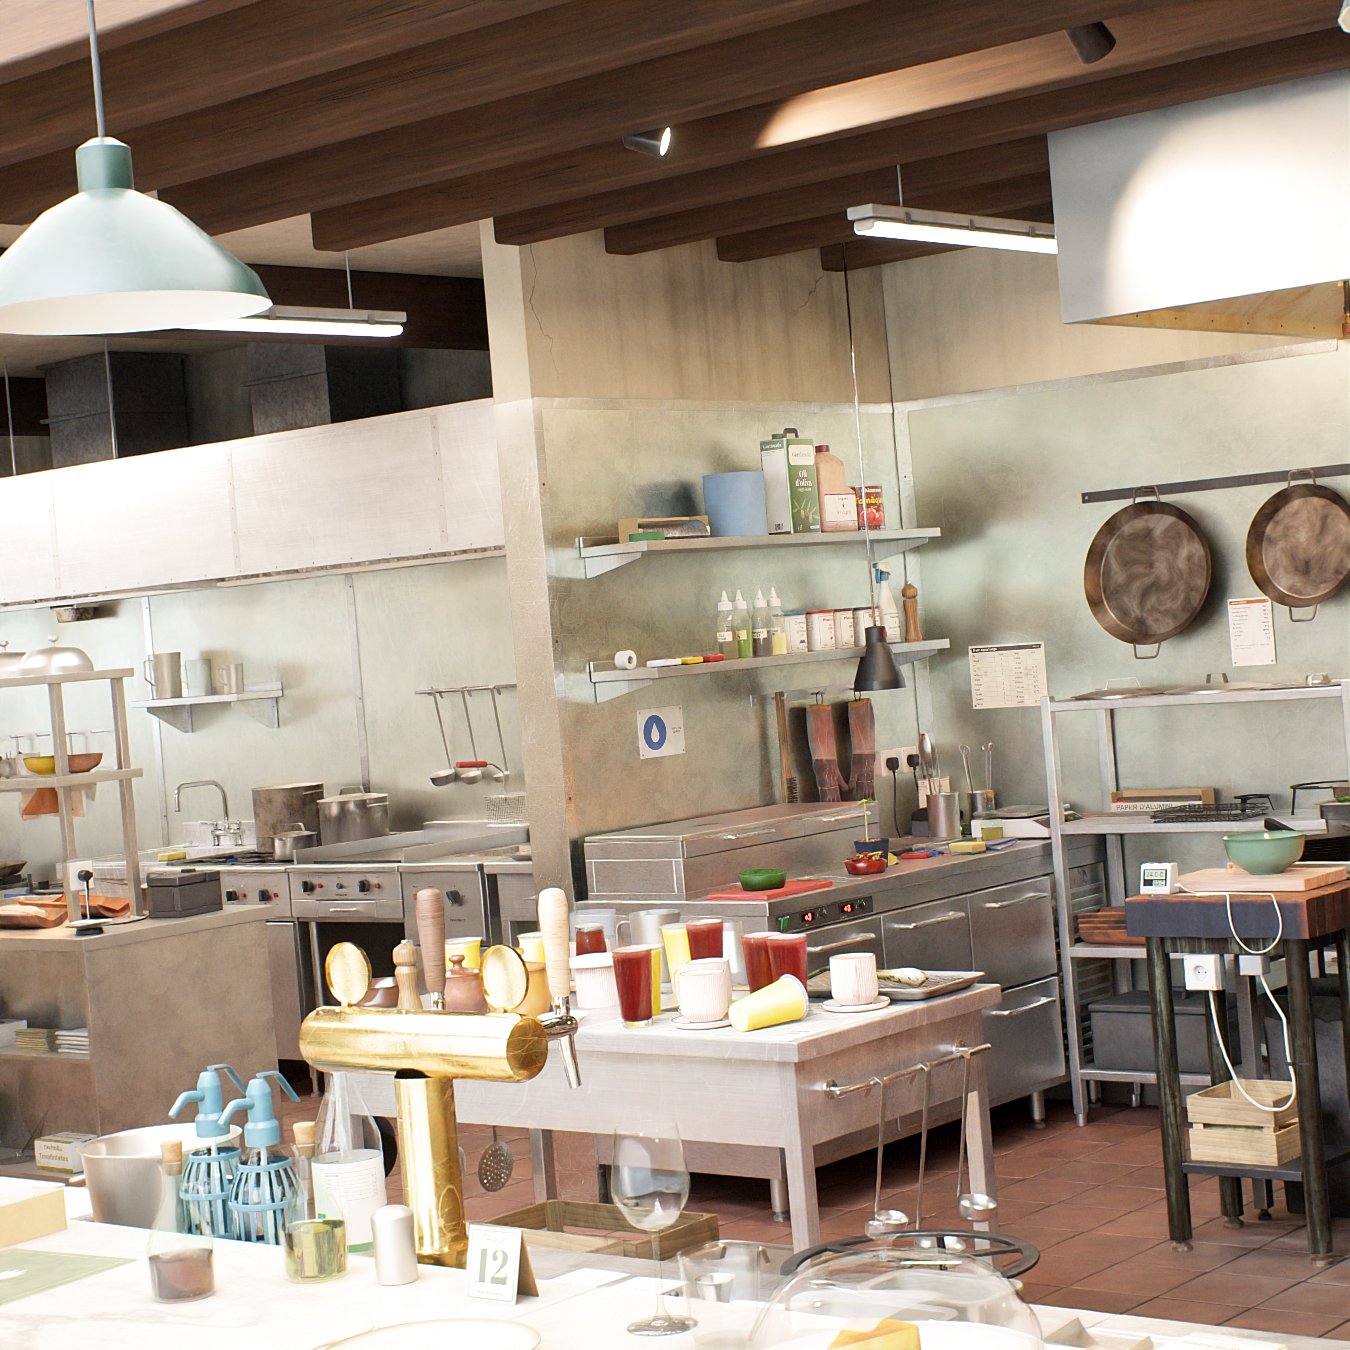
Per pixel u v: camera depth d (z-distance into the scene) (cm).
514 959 295.3
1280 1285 636.3
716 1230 603.2
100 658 1206.2
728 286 854.5
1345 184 640.8
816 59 569.6
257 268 896.8
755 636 824.3
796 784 855.9
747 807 846.8
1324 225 645.0
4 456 1242.1
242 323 805.5
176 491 1018.0
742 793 845.3
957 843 830.5
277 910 1021.8
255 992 847.6
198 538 1011.6
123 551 1040.7
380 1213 286.4
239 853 1104.6
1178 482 849.3
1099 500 868.1
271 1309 279.9
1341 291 784.3
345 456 957.2
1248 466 834.4
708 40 528.1
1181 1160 675.5
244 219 689.8
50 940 805.4
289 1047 1023.6
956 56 610.9
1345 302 729.8
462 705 1061.4
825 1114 513.9
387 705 1088.7
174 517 1019.8
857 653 852.0
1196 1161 675.5
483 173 708.0
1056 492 879.5
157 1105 815.7
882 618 878.8
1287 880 661.2
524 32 549.4
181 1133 356.5
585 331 801.0
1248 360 831.7
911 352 913.0
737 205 775.1
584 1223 628.3
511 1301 273.2
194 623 1162.8
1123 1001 843.9
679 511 829.5
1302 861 697.8
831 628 852.7
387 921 987.5
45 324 289.6
